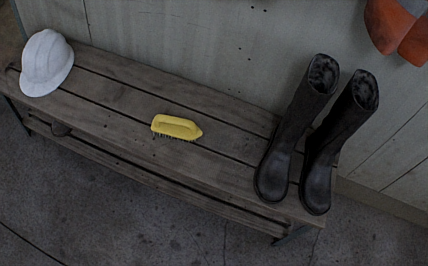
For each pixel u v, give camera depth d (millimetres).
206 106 1094
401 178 1155
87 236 1220
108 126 1011
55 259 1157
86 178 1343
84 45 1171
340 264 1283
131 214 1296
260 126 1081
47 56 983
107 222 1263
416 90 784
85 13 1049
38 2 1068
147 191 1355
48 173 1325
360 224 1389
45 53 977
